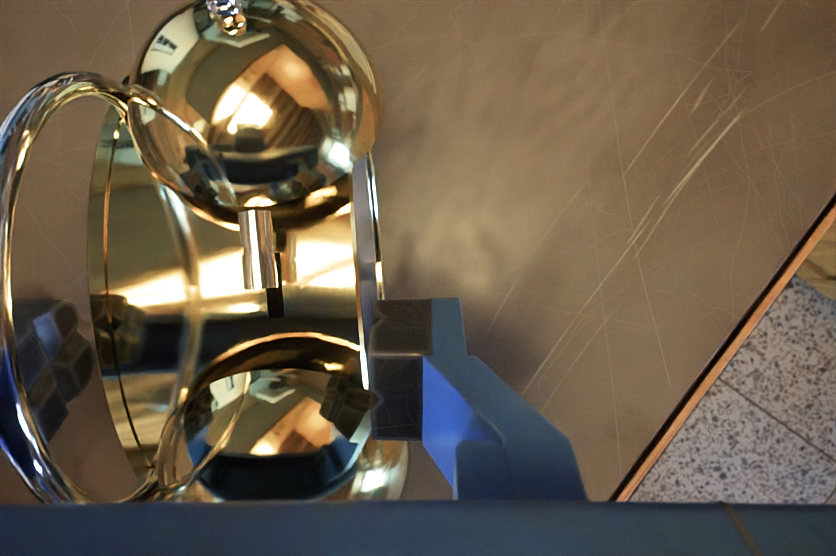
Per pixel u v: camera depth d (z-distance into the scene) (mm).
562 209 229
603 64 228
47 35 226
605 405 230
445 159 228
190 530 53
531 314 230
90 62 226
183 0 226
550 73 228
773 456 1162
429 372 86
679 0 228
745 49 229
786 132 229
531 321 230
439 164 228
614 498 233
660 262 230
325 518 54
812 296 1157
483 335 230
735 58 229
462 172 228
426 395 89
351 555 51
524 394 230
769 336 1158
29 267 227
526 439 71
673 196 229
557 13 228
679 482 1161
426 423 92
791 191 230
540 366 230
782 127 229
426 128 228
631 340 230
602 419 230
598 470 231
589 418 230
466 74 228
